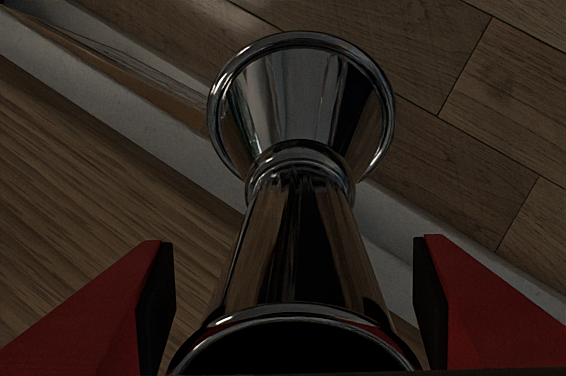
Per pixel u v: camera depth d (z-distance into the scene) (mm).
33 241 399
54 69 926
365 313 161
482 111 1395
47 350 131
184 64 1585
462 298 147
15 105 408
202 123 1088
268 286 163
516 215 1366
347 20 1485
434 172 1414
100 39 1507
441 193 1408
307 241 176
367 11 1474
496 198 1377
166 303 173
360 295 166
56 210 396
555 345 128
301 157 207
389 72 1453
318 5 1505
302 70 223
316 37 226
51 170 399
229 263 181
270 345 196
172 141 871
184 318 370
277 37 227
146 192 381
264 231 182
